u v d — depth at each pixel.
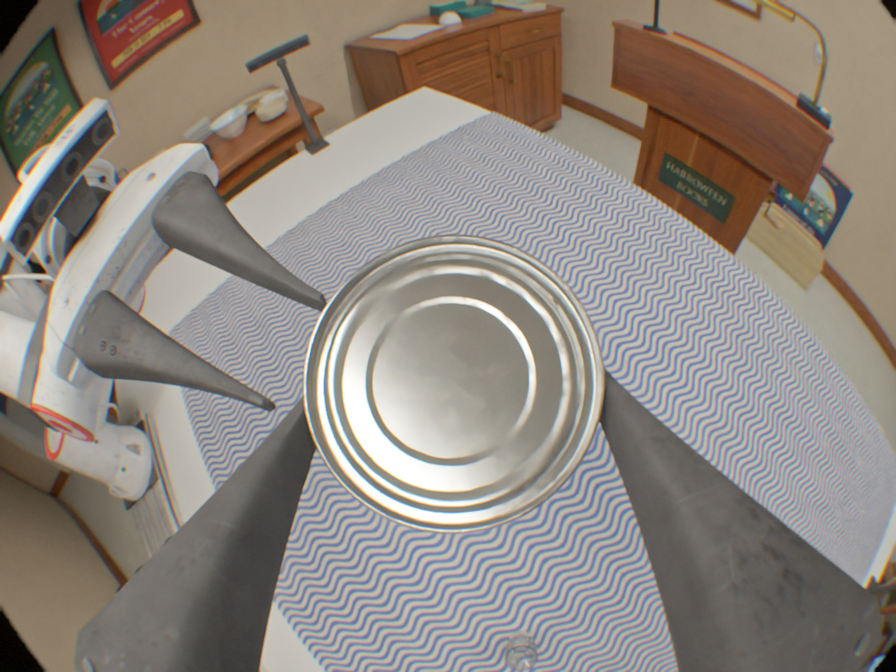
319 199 0.814
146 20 0.595
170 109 1.013
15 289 0.210
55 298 0.102
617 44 0.694
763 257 1.502
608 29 1.563
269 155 1.035
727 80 0.530
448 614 0.389
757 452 0.420
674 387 0.497
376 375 0.097
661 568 0.052
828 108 0.780
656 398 0.494
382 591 0.413
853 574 0.224
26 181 0.062
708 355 0.510
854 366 1.105
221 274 0.749
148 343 0.110
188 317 0.702
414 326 0.099
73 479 1.350
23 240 0.068
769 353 0.489
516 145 0.815
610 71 1.809
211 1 0.767
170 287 0.769
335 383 0.096
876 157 0.644
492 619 0.380
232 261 0.132
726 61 0.516
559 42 1.589
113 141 0.878
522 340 0.096
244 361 0.620
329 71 1.434
